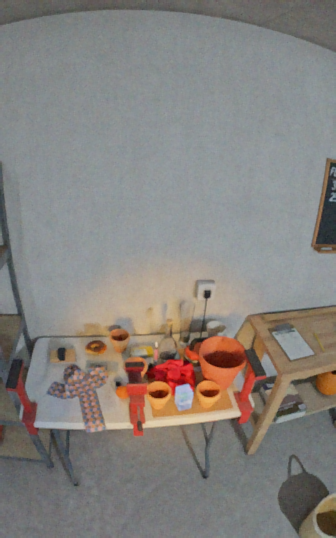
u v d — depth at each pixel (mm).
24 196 1206
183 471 1628
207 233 1421
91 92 1048
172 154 1226
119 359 1448
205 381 1235
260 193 1361
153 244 1409
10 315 1445
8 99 988
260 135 1228
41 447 1422
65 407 1163
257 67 1070
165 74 1054
